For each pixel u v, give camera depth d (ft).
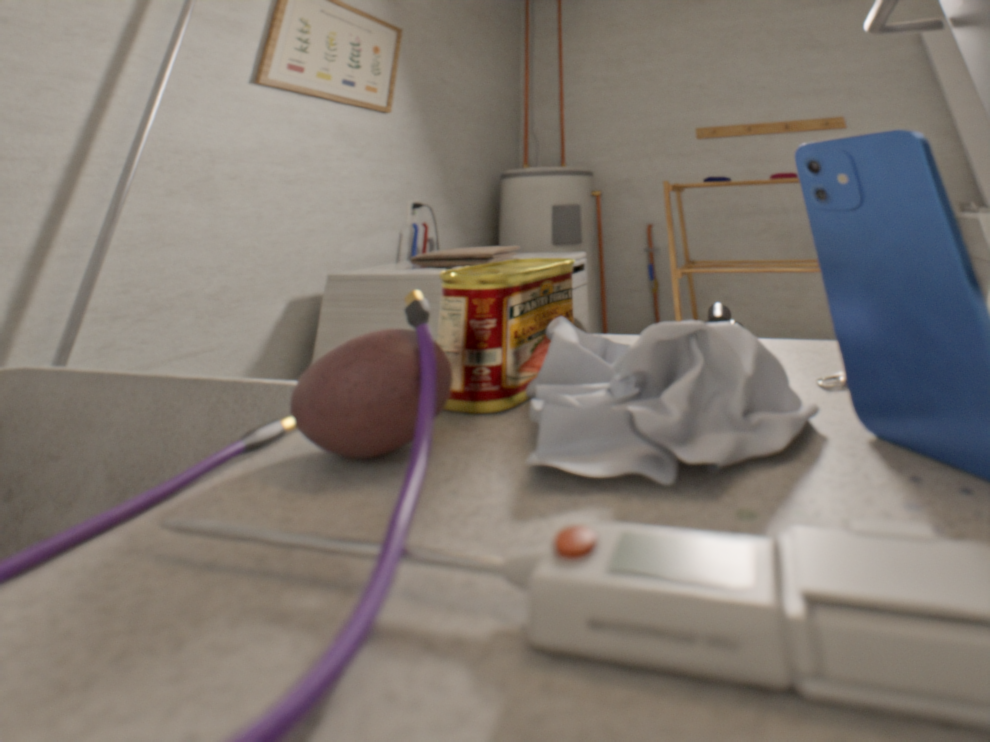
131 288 3.613
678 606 0.399
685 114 9.105
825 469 0.672
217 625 0.451
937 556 0.425
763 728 0.344
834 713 0.353
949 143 7.744
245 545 0.561
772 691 0.370
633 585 0.417
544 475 0.684
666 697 0.369
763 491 0.626
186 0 4.154
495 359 0.933
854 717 0.349
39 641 0.441
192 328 3.926
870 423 0.759
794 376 1.031
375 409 0.719
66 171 3.403
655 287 7.864
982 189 6.892
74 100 3.516
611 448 0.744
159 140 3.963
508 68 9.971
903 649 0.359
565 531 0.478
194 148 4.195
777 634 0.378
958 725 0.341
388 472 0.708
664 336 0.832
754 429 0.736
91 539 0.582
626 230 8.551
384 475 0.701
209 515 0.621
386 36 6.660
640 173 8.888
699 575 0.423
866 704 0.353
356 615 0.412
